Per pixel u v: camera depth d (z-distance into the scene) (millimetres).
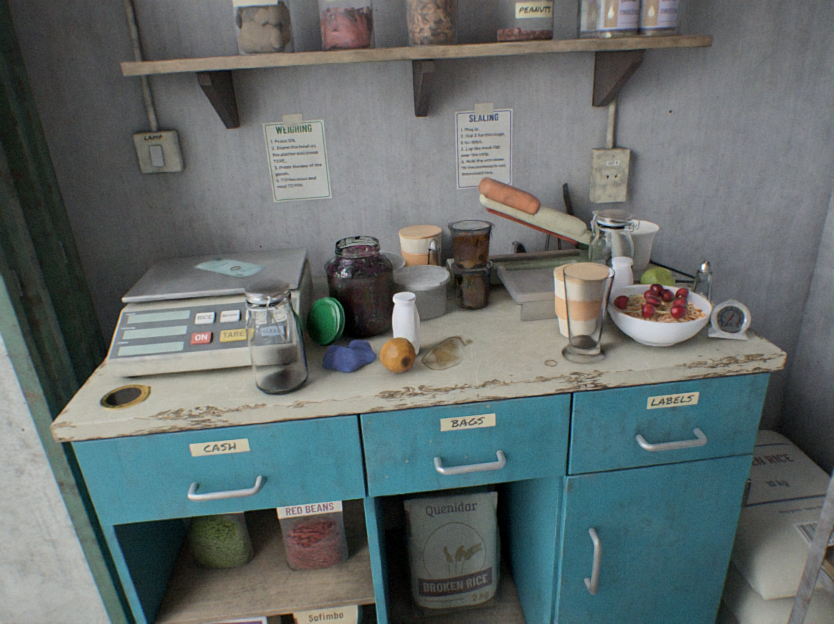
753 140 1340
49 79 1132
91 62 1129
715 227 1415
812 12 1241
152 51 1133
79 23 1100
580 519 1017
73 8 1089
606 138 1301
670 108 1290
